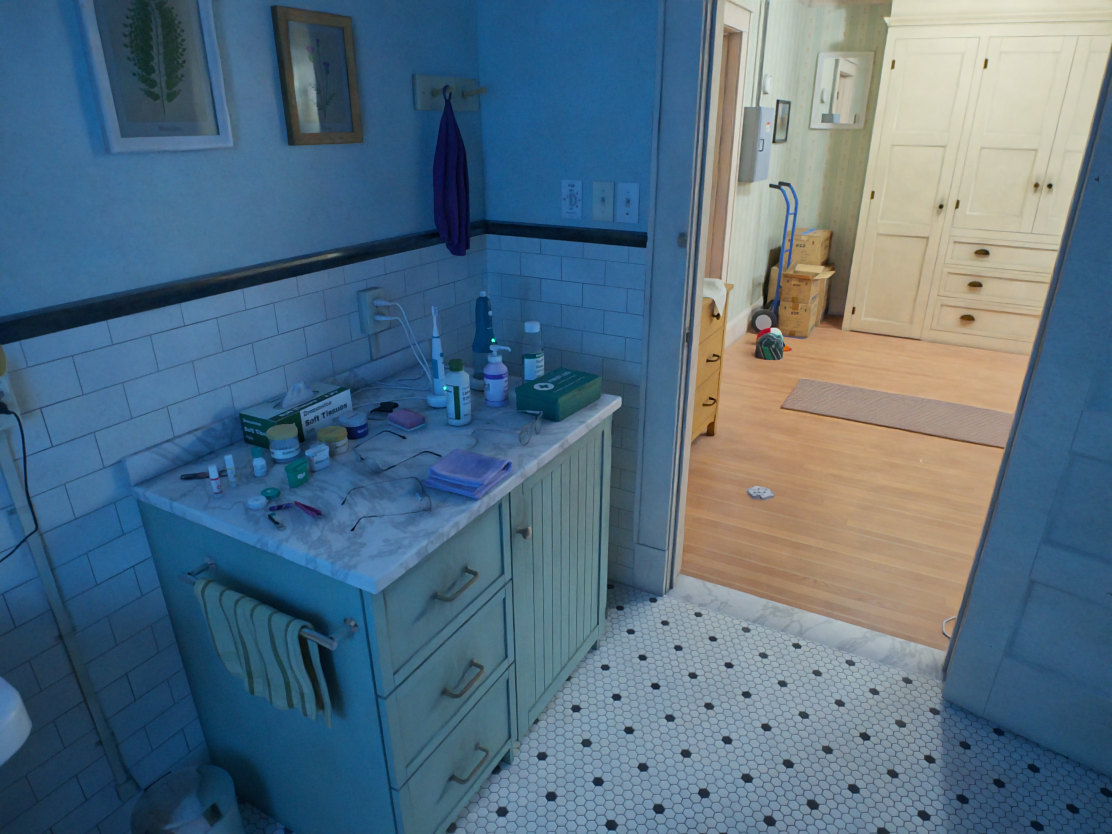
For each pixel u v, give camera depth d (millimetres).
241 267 1541
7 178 1126
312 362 1767
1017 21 4443
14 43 1094
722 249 4655
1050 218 4746
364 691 1260
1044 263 4858
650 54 1868
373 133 1805
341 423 1597
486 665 1564
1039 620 1783
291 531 1247
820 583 2553
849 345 5295
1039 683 1818
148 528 1440
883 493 3176
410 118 1911
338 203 1752
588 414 1752
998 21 4490
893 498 3134
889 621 2357
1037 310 4973
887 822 1669
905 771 1803
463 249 2082
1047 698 1815
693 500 3112
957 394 4349
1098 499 1614
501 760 1832
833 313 6120
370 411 1742
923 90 4840
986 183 4858
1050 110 4533
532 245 2235
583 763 1830
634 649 2231
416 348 2080
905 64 4836
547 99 2050
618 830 1653
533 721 1844
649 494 2351
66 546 1318
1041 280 4896
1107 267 1466
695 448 3607
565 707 2007
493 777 1788
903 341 5405
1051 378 1599
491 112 2151
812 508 3051
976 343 5237
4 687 945
